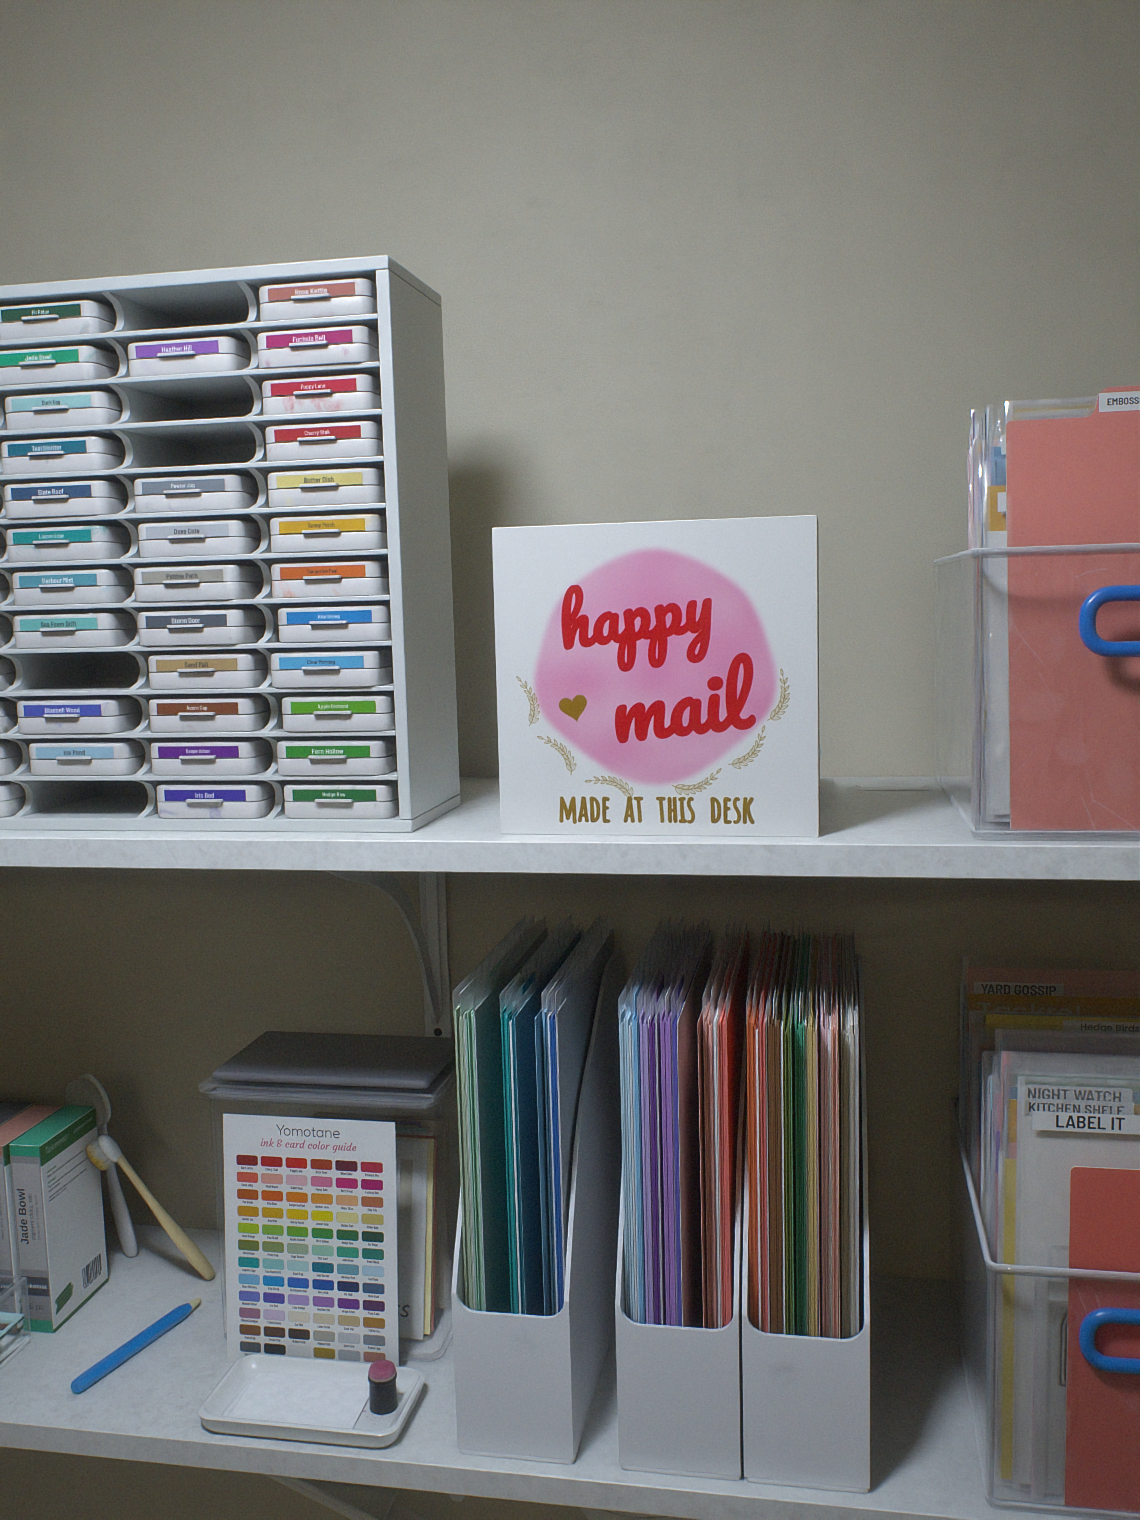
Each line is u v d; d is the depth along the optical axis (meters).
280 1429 0.860
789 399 0.987
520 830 0.799
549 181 1.001
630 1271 0.826
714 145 0.975
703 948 0.957
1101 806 0.729
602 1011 0.941
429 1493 1.155
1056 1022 0.909
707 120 0.974
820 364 0.980
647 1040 0.806
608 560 0.771
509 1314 0.829
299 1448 0.856
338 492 0.799
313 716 0.817
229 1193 0.952
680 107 0.977
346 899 1.102
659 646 0.770
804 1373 0.796
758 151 0.970
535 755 0.792
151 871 1.133
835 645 1.003
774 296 0.980
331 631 0.809
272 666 0.820
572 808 0.791
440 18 1.001
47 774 0.858
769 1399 0.802
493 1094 0.869
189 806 0.840
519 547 0.781
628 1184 0.819
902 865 0.736
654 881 1.051
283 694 0.850
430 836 0.801
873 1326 0.980
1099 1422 0.766
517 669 0.789
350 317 0.784
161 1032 1.150
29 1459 1.230
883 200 0.958
